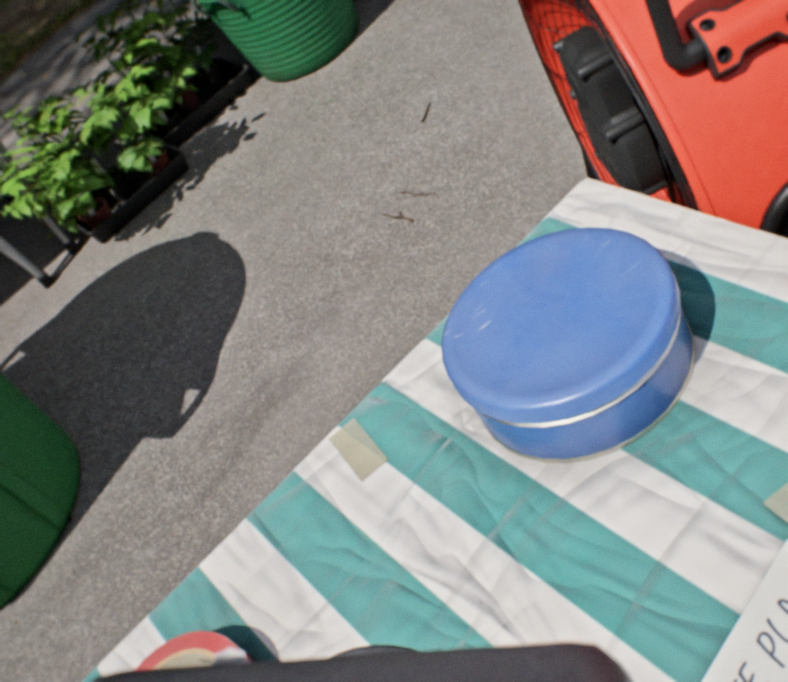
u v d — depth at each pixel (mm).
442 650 54
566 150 2083
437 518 612
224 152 2788
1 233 3099
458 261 1995
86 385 2298
